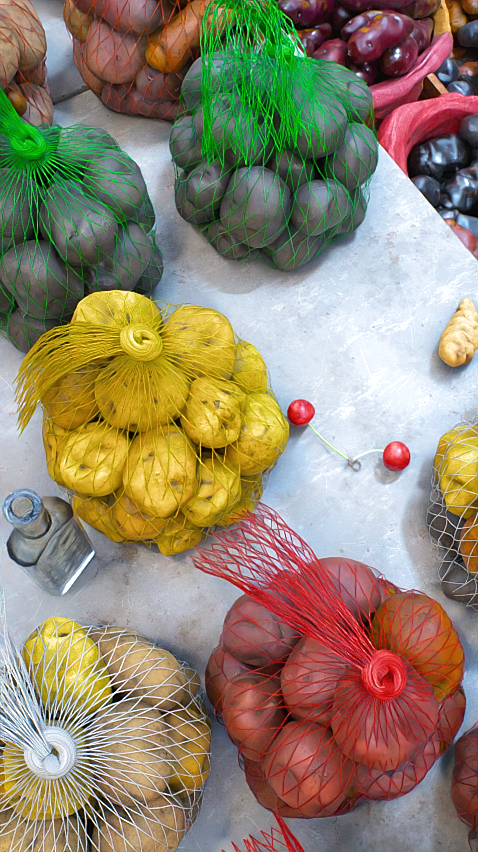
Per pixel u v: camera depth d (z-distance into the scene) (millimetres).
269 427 533
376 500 623
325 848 532
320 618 411
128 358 483
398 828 538
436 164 1380
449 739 514
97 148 583
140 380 496
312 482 627
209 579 596
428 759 467
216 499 530
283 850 531
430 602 482
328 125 603
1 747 415
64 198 559
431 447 641
